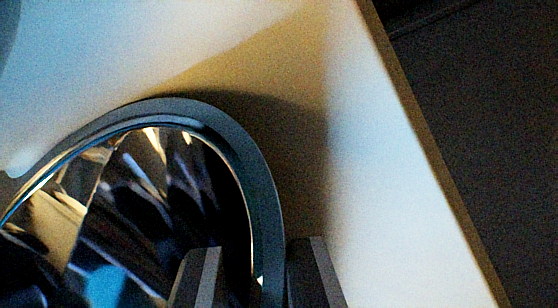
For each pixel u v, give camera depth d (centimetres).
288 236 20.1
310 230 19.8
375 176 18.2
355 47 16.2
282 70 17.0
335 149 18.0
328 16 15.9
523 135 54.2
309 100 17.3
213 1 16.3
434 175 17.8
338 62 16.5
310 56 16.6
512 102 60.4
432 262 19.5
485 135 57.5
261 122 18.0
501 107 60.6
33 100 19.3
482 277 19.4
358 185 18.5
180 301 10.1
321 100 17.2
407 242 19.2
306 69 16.8
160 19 16.9
